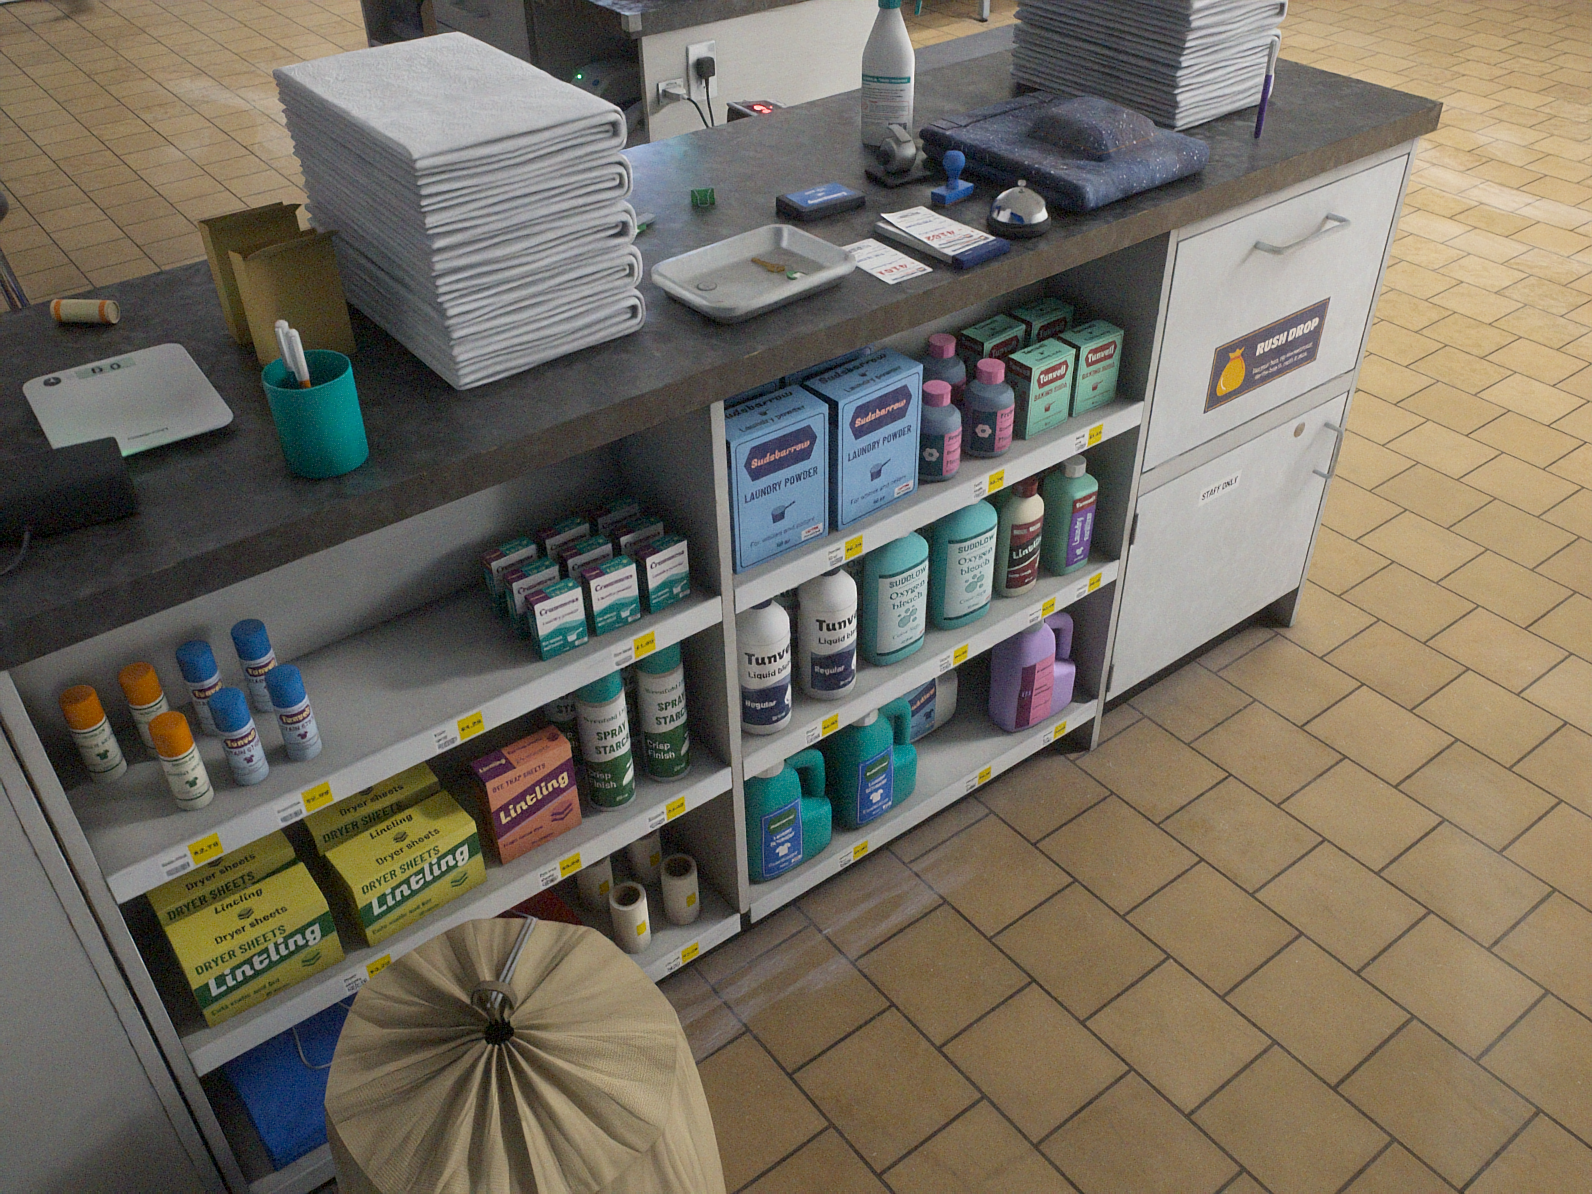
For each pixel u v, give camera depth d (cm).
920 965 221.7
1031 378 201.0
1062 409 209.5
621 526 175.2
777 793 209.2
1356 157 216.3
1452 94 558.6
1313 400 248.5
